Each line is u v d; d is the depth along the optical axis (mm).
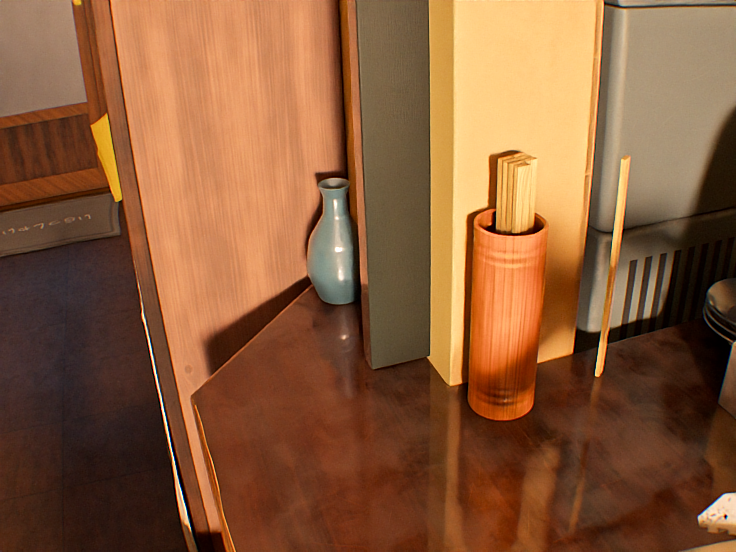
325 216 770
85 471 1930
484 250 558
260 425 629
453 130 564
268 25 757
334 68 801
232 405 655
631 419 611
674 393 638
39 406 2191
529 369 603
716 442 576
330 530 520
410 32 563
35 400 2218
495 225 592
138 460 1970
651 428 599
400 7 551
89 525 1753
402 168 612
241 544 510
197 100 767
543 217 572
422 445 599
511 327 577
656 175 702
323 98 812
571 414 623
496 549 497
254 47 762
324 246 767
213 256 851
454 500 542
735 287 728
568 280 665
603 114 668
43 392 2255
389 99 582
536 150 593
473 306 593
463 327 648
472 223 604
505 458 579
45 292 2848
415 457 586
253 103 789
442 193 608
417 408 642
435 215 632
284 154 826
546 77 567
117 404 2196
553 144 596
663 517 510
